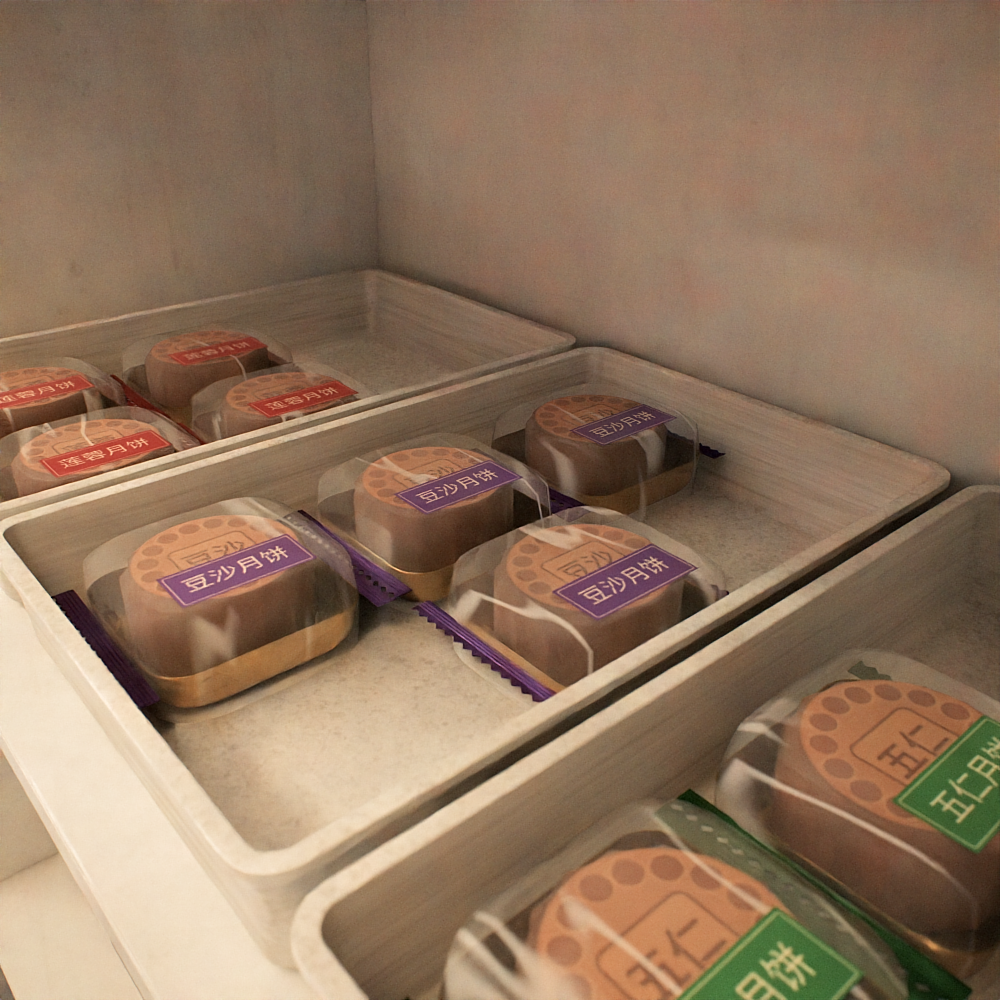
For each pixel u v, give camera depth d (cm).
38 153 53.1
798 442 43.6
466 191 60.6
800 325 45.1
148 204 58.0
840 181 41.4
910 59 37.6
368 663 35.2
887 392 42.8
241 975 24.3
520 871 24.5
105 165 55.6
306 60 61.2
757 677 29.7
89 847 27.9
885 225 40.5
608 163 51.0
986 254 37.7
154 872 27.1
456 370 61.5
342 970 18.9
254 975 24.3
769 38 41.9
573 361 51.1
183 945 25.0
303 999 23.7
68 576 36.5
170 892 26.5
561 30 50.7
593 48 49.4
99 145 55.0
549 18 51.0
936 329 40.2
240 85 59.0
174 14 55.1
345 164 65.7
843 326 43.4
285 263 65.4
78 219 55.7
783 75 41.9
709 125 45.5
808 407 46.1
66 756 31.1
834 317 43.6
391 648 36.0
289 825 28.4
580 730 25.0
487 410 48.1
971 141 36.9
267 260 64.5
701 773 29.2
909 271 40.3
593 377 52.1
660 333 51.9
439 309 61.6
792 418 43.6
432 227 64.4
